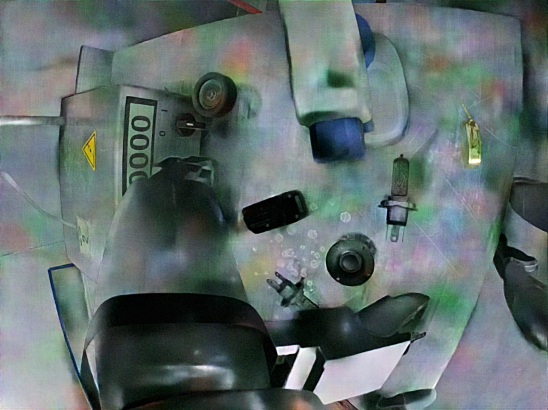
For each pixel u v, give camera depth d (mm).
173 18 681
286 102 323
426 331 275
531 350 785
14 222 433
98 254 321
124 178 283
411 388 289
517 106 198
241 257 391
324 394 71
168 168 119
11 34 331
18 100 392
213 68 368
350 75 75
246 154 361
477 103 220
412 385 288
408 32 240
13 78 368
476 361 927
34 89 416
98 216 305
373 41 114
